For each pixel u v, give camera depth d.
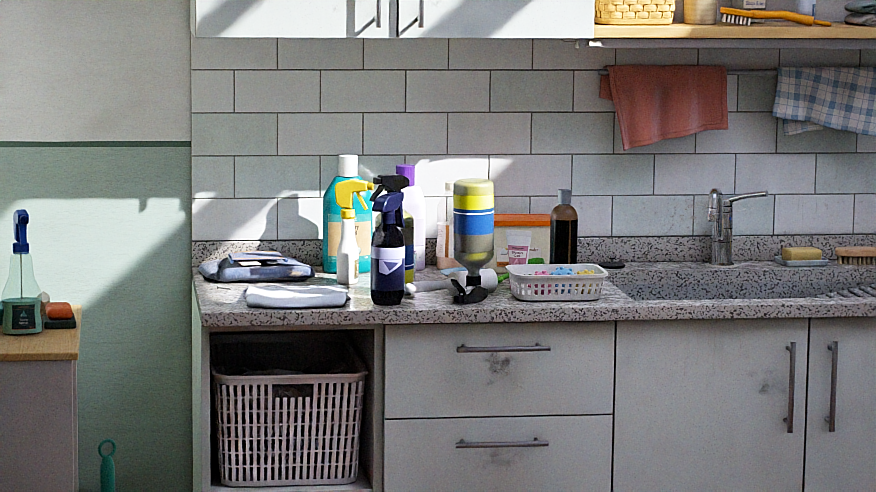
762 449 4.907
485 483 4.830
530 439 4.829
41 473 4.299
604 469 4.863
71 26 5.134
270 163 5.234
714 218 5.116
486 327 4.777
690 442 4.881
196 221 5.230
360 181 5.001
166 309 5.264
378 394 4.787
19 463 4.290
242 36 4.889
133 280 5.243
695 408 4.871
